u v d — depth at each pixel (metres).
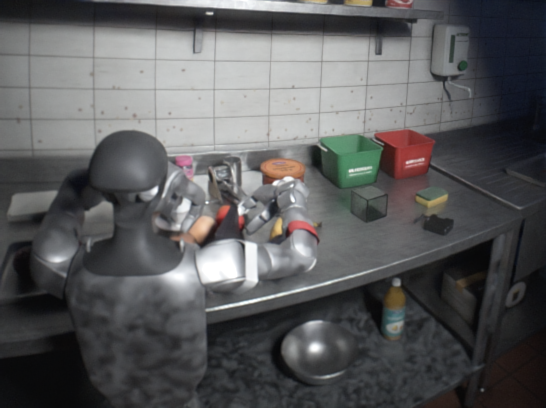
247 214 1.062
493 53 2.053
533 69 2.244
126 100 1.151
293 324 1.324
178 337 0.473
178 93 1.248
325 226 1.057
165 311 0.466
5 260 0.611
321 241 0.977
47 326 0.507
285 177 1.164
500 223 1.127
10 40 0.948
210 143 1.308
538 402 1.192
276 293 0.744
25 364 0.851
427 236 1.045
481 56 2.006
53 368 0.873
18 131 0.956
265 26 1.416
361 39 1.634
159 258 0.491
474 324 1.433
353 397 1.014
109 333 0.432
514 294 1.545
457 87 1.926
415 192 1.332
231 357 1.108
